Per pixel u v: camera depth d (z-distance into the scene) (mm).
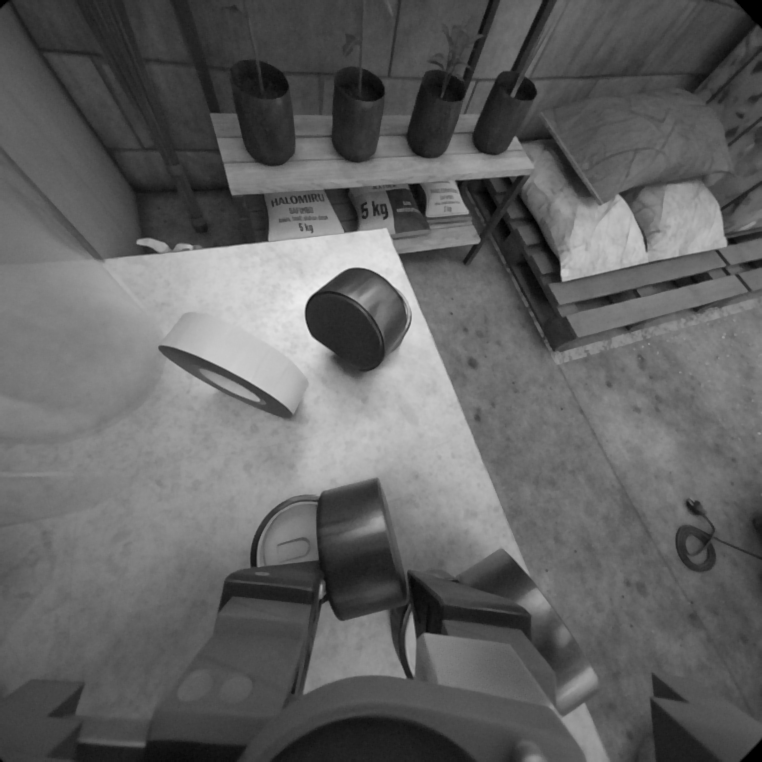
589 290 1176
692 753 57
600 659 867
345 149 724
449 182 1129
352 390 199
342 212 1057
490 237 1356
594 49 1152
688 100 1114
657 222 1222
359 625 157
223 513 162
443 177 813
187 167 1065
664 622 934
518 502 974
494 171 851
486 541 182
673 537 1033
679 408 1226
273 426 182
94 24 682
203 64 651
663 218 1216
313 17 836
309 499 155
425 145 775
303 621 73
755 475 1179
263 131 627
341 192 1088
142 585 146
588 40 1117
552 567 926
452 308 1185
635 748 816
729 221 1370
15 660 132
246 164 690
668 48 1252
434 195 1089
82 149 822
